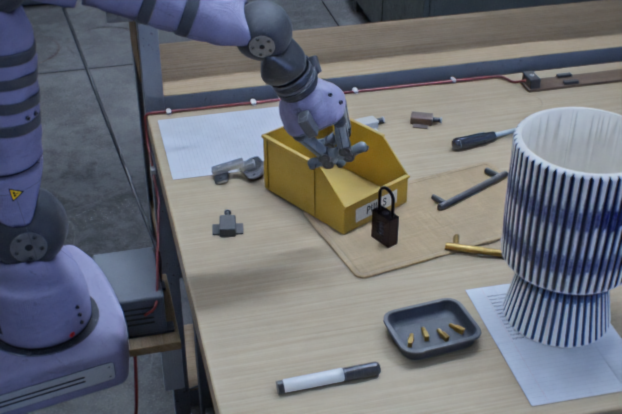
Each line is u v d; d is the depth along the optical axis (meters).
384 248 1.528
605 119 1.312
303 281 1.468
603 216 1.208
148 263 1.793
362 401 1.267
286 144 1.661
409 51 2.066
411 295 1.442
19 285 1.403
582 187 1.188
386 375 1.306
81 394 1.482
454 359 1.332
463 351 1.344
